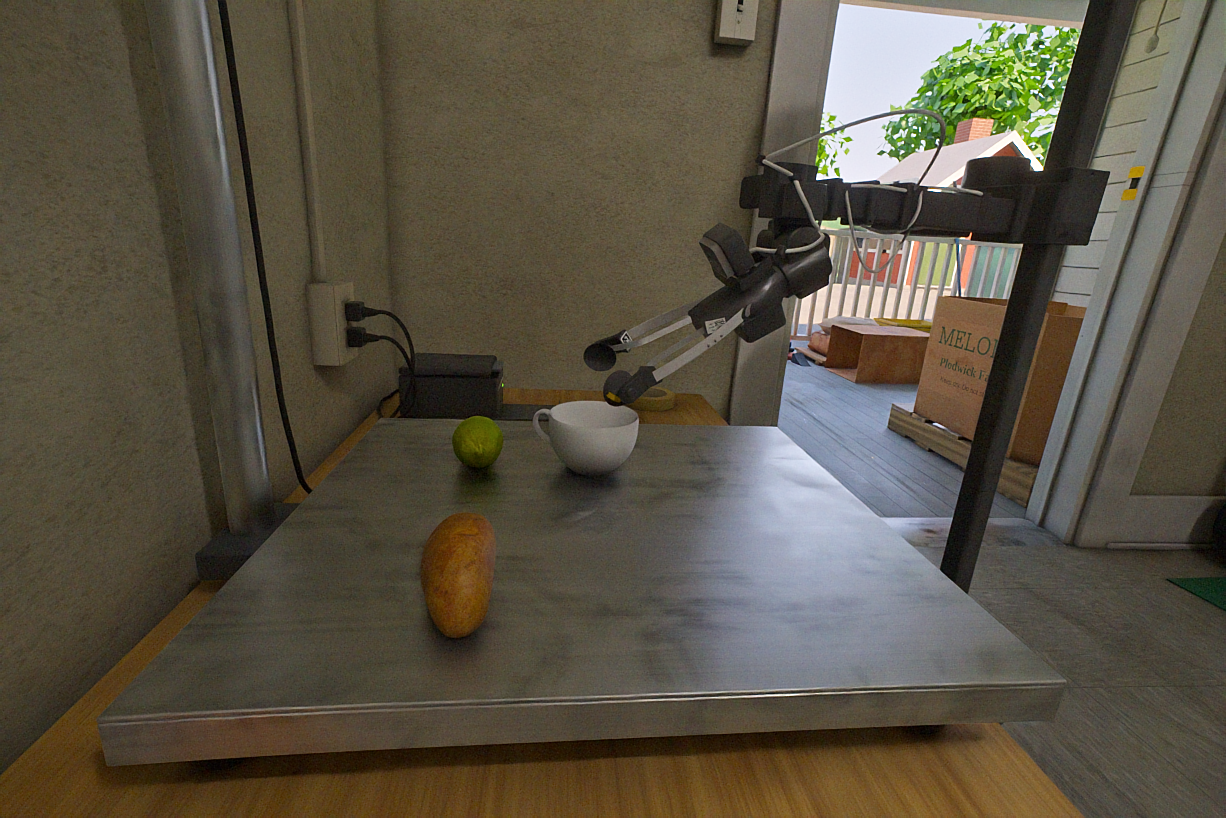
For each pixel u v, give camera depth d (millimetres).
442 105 1122
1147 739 964
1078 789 863
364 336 841
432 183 1161
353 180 959
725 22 1097
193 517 551
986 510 905
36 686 392
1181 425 1533
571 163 1179
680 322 653
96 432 432
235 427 493
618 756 379
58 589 405
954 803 362
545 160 1172
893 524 1637
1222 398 1521
